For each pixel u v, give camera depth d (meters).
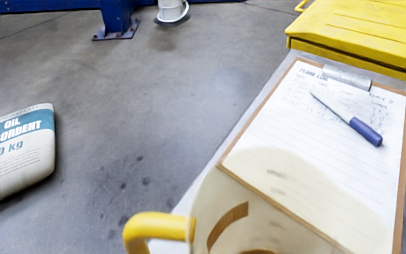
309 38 0.746
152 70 2.038
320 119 0.447
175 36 2.509
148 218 0.193
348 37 0.696
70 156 1.387
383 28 0.733
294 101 0.487
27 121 1.451
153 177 1.272
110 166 1.330
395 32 0.711
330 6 0.887
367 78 0.521
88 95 1.804
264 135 0.421
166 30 2.623
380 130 0.424
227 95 1.768
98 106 1.708
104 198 1.191
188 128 1.530
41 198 1.198
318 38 0.730
